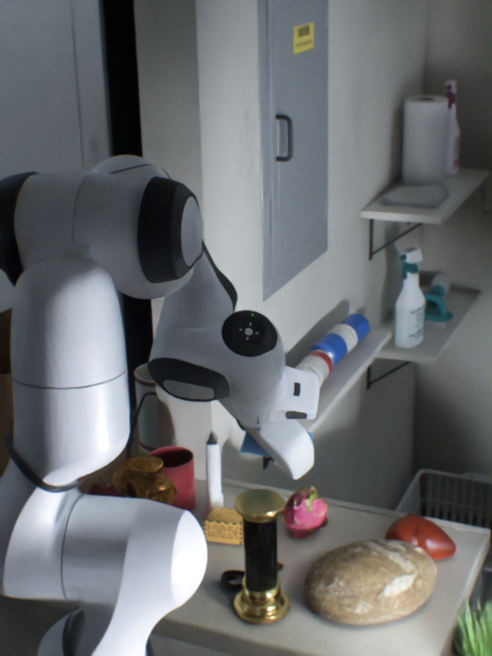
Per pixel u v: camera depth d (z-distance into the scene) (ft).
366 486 9.710
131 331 13.652
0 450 5.523
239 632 5.086
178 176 5.880
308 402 4.818
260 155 6.522
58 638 3.632
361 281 8.804
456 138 9.491
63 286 3.179
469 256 10.310
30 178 3.490
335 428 8.623
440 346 8.928
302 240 7.291
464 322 10.552
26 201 3.415
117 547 3.370
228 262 6.277
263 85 6.410
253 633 5.076
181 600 3.436
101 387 3.264
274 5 6.378
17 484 3.372
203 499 6.270
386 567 5.154
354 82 8.026
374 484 9.963
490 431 10.822
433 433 11.090
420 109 8.820
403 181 9.152
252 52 6.237
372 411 9.595
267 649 5.016
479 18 9.550
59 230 3.363
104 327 3.243
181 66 5.656
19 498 3.366
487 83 9.707
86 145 11.773
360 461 9.426
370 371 9.329
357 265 8.648
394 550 5.271
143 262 3.354
